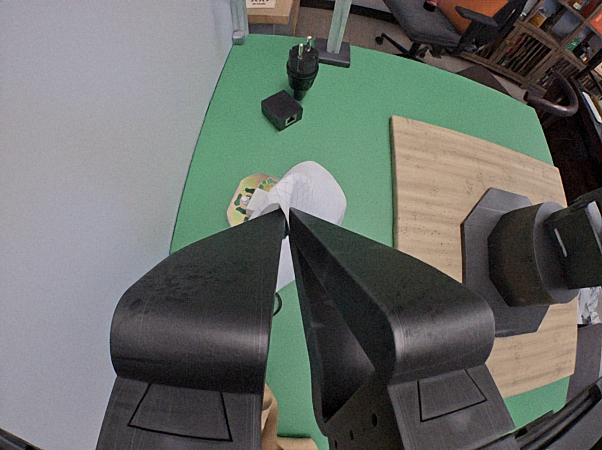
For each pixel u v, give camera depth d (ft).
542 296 0.649
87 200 0.428
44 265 0.317
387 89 1.172
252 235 0.191
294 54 0.855
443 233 0.929
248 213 0.841
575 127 2.448
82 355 0.402
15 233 0.251
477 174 1.025
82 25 0.285
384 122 1.107
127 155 0.551
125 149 0.538
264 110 1.022
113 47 0.392
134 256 0.640
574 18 3.172
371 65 1.216
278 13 1.657
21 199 0.259
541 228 0.679
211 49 0.932
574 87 2.197
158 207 0.762
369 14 5.348
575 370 1.975
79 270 0.414
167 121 0.726
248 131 1.037
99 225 0.477
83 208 0.418
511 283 0.761
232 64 1.146
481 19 2.540
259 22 1.712
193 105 0.899
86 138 0.394
